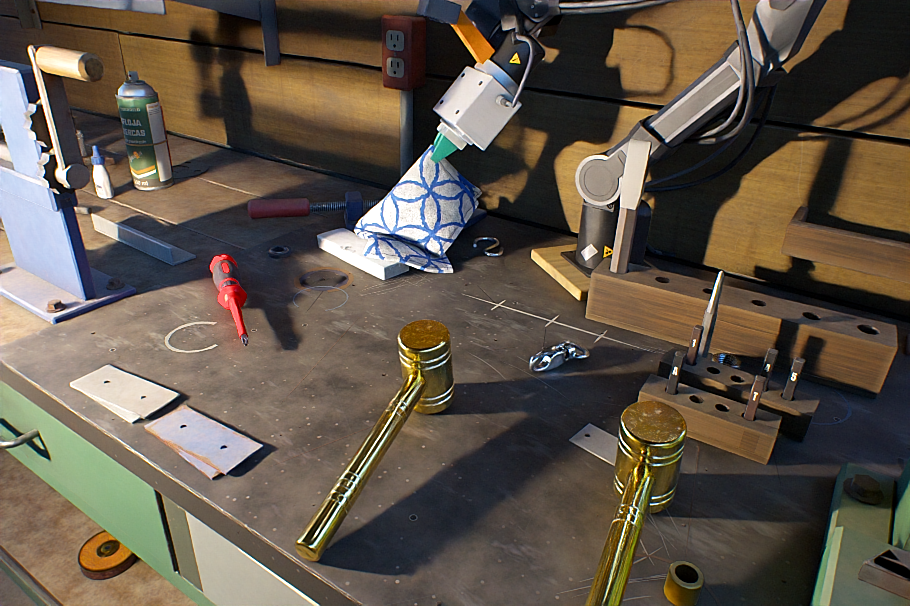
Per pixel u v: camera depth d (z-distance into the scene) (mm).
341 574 437
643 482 458
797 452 560
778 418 553
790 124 812
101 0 1077
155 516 656
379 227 892
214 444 543
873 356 618
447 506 494
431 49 1014
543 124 954
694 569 425
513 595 426
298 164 1309
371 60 1087
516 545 463
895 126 716
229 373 642
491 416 593
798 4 599
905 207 739
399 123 1104
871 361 620
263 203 961
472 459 541
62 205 696
